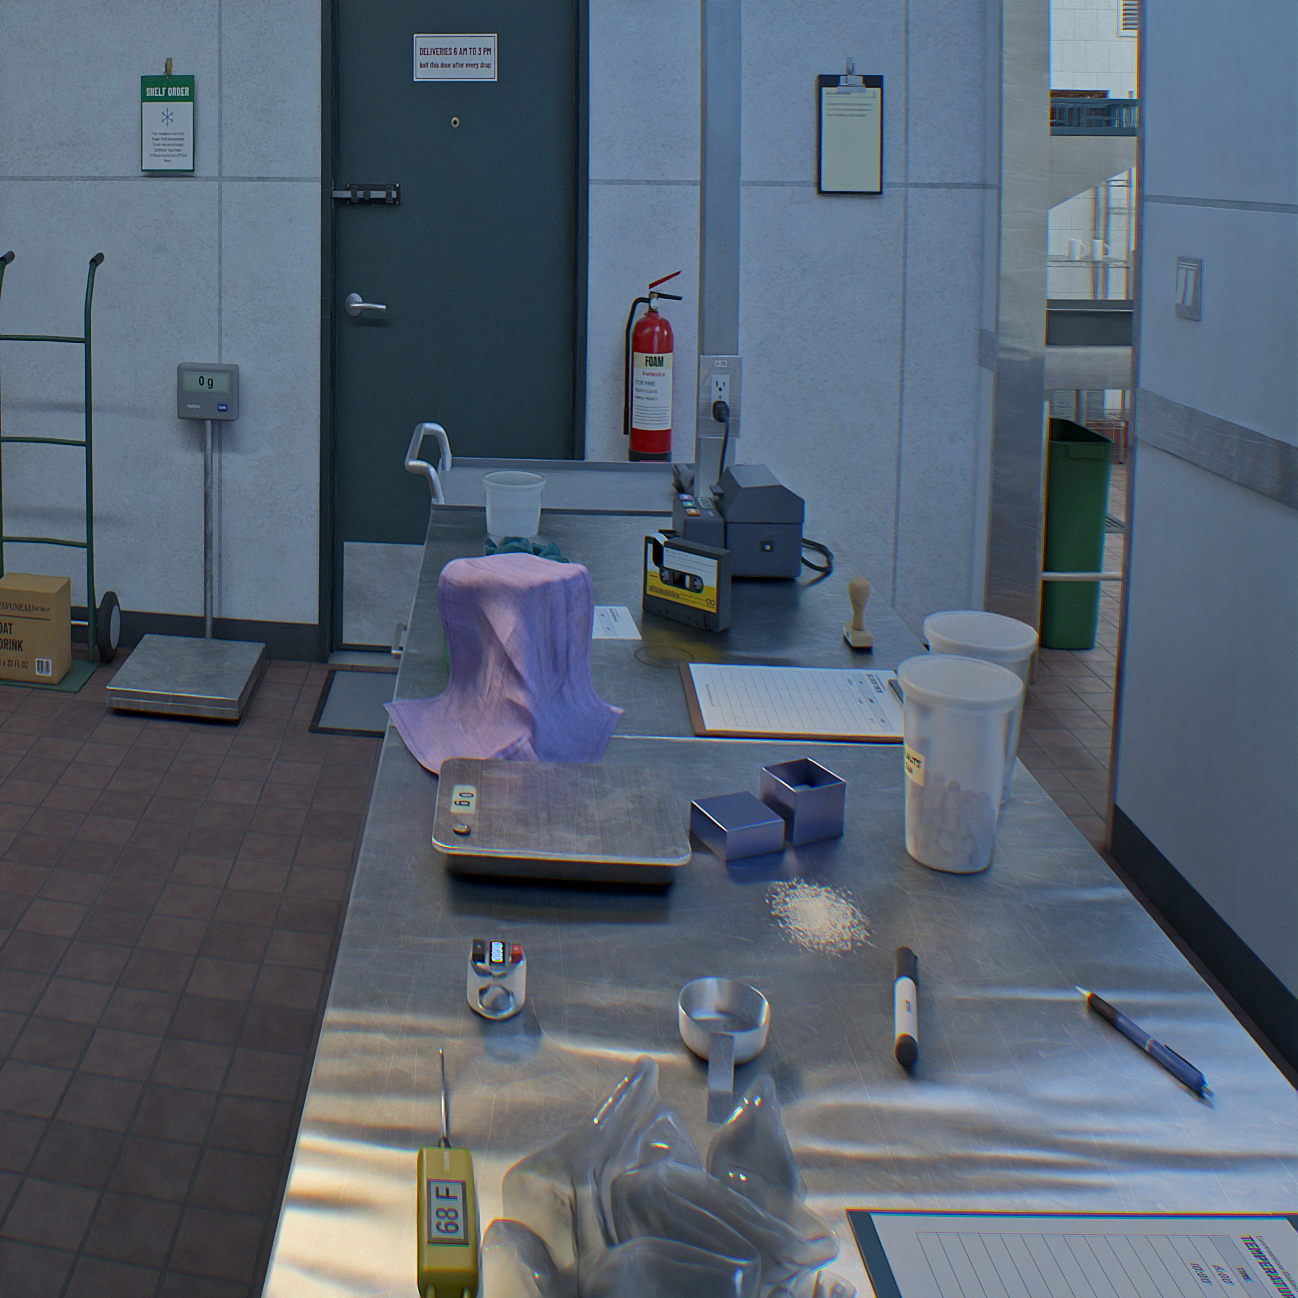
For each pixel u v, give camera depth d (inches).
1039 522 169.33
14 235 198.21
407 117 189.78
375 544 192.54
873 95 171.60
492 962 40.66
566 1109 35.99
